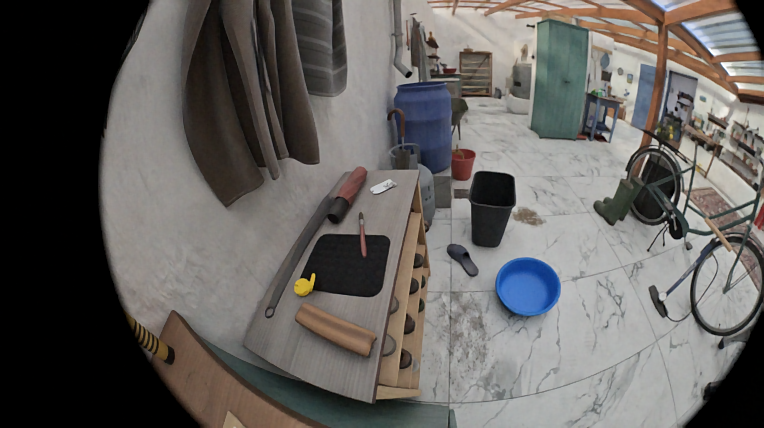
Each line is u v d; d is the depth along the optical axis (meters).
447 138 1.411
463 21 5.089
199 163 0.174
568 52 2.154
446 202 1.596
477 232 1.202
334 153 0.706
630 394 0.294
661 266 0.846
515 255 1.199
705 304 0.400
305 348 0.231
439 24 5.173
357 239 0.474
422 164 1.419
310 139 0.400
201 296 0.143
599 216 1.409
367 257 0.428
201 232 0.180
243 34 0.143
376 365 0.231
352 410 0.186
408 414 0.251
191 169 0.165
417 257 0.844
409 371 0.459
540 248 1.224
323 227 0.510
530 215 1.504
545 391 0.491
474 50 5.609
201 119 0.170
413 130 1.293
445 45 5.560
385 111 1.310
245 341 0.195
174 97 0.105
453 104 2.706
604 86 2.637
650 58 2.945
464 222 1.485
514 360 0.658
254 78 0.190
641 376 0.343
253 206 0.326
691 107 3.115
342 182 0.710
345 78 0.580
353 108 0.841
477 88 6.302
